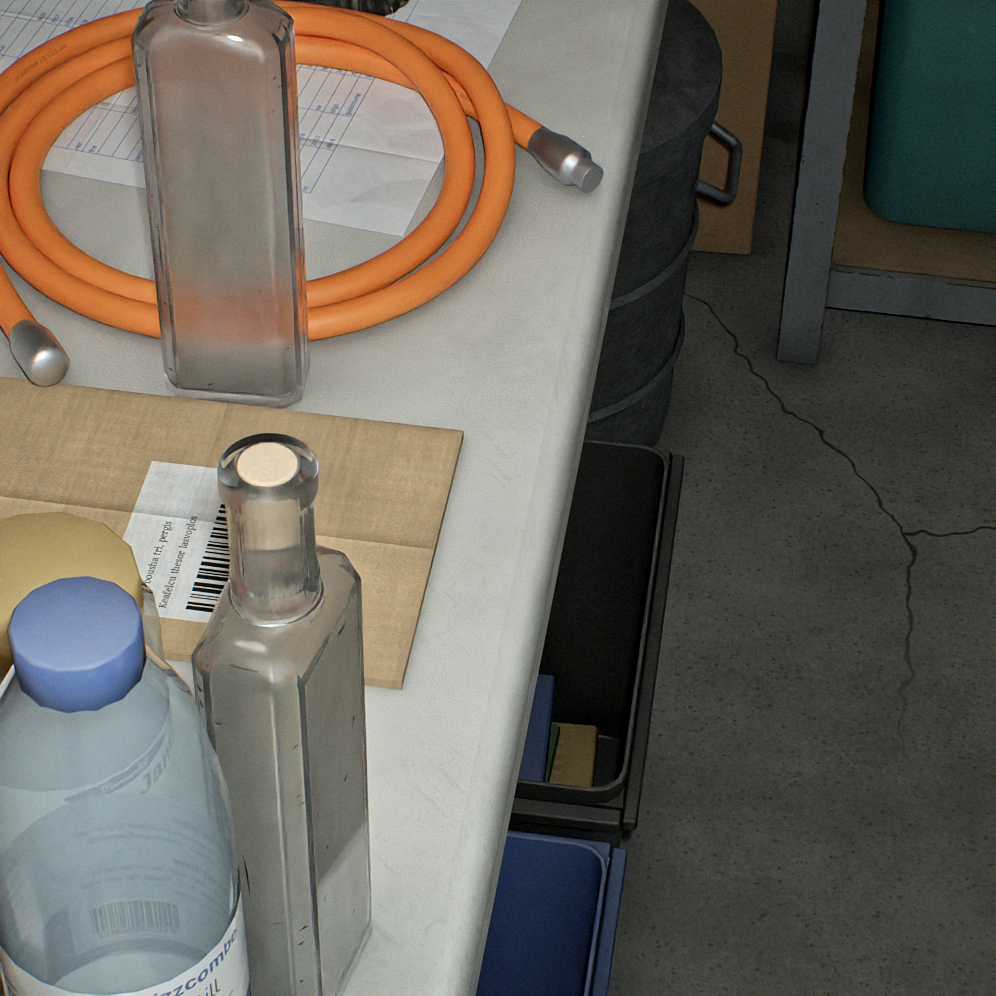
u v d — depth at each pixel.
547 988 1.453
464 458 0.911
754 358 2.091
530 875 1.386
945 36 1.927
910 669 1.838
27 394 0.926
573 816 1.392
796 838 1.722
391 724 0.817
